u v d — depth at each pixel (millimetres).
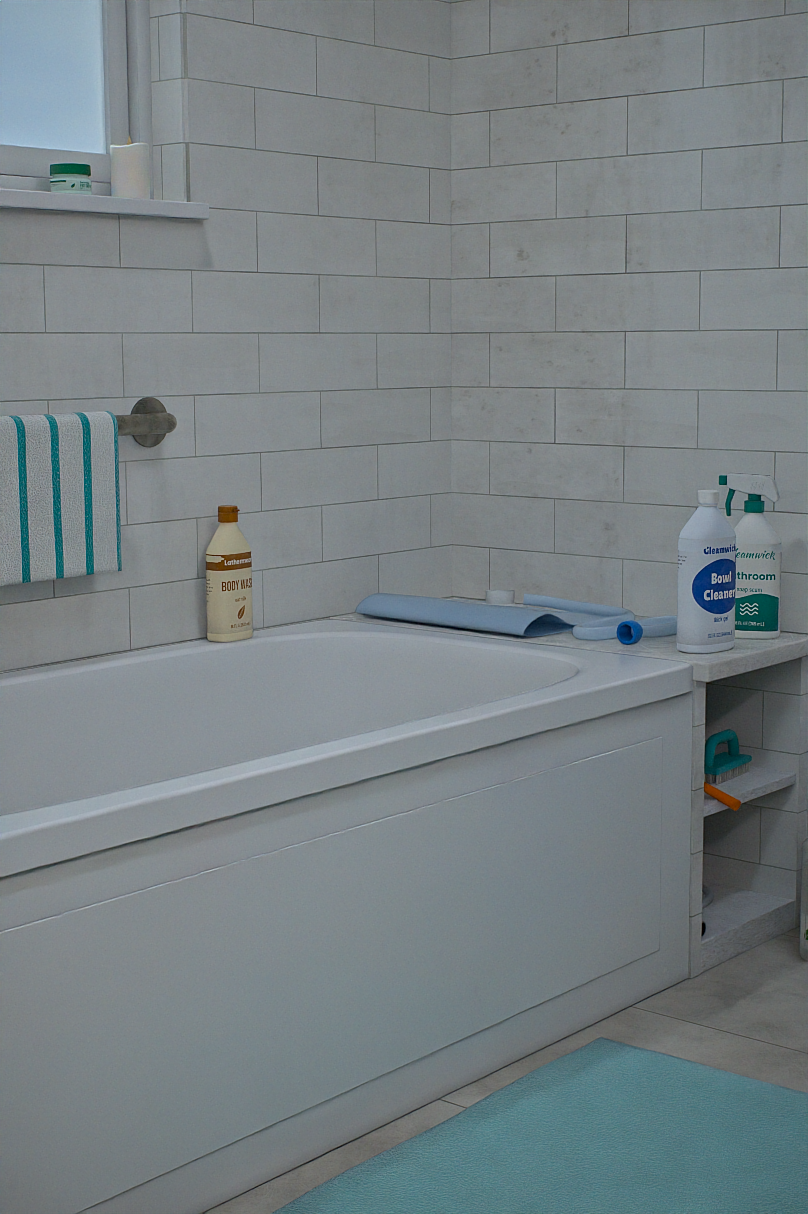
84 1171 1988
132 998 2019
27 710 2745
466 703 3031
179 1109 2088
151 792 2035
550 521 3427
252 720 3074
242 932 2140
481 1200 2152
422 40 3394
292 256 3189
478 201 3453
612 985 2749
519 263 3408
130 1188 2042
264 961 2172
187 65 2972
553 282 3364
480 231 3457
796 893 3156
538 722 2530
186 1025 2085
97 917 1971
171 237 2977
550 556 3436
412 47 3375
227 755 3042
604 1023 2728
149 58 3012
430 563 3542
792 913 3156
